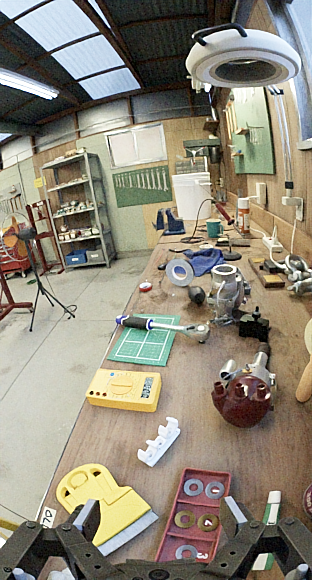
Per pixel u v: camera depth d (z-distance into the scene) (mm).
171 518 193
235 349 463
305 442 251
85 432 335
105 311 2428
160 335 538
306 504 162
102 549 158
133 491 228
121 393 373
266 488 211
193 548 156
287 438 268
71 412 1342
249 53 164
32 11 649
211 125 2268
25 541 52
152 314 622
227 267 505
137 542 173
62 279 3481
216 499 213
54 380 1614
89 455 297
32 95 2152
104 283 3079
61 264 3831
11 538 50
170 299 685
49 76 1756
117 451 302
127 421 350
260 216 1282
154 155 3010
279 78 225
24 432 1193
